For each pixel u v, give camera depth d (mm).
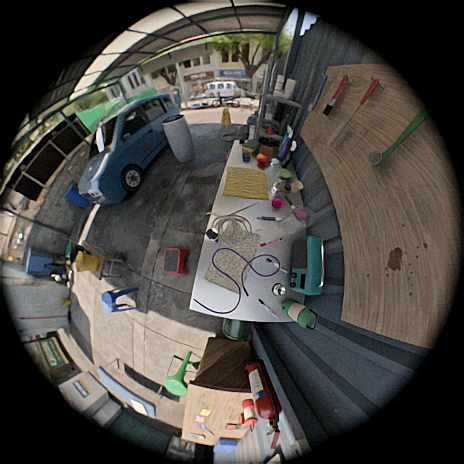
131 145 1195
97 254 900
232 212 578
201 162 1960
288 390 148
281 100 450
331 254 357
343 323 190
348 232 256
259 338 589
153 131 1503
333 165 317
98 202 1211
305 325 256
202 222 1489
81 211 1635
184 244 1385
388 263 102
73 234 1464
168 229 1461
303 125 502
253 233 533
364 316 120
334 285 283
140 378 564
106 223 1533
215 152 2088
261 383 258
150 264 1286
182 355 859
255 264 487
